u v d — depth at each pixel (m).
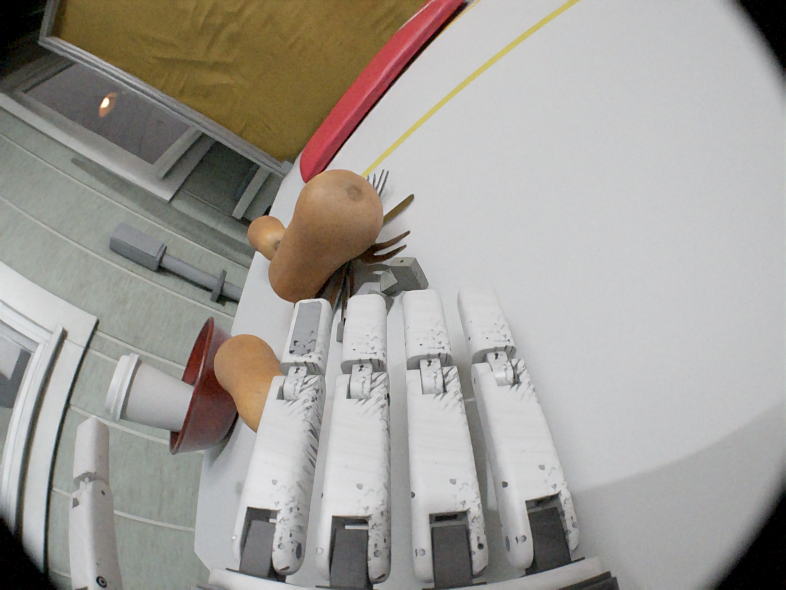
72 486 0.333
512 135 0.158
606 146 0.106
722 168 0.062
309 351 0.090
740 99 0.053
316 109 0.706
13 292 0.385
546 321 0.103
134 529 0.385
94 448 0.069
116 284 0.640
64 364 0.444
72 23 0.339
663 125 0.085
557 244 0.111
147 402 0.249
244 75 0.612
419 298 0.103
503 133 0.165
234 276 0.946
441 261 0.162
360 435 0.067
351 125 0.420
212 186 1.052
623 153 0.099
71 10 0.305
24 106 0.470
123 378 0.235
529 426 0.063
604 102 0.113
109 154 0.742
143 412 0.246
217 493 0.277
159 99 0.576
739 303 0.050
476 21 0.282
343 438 0.067
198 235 0.913
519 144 0.150
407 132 0.274
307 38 0.548
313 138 0.509
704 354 0.056
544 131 0.139
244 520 0.051
